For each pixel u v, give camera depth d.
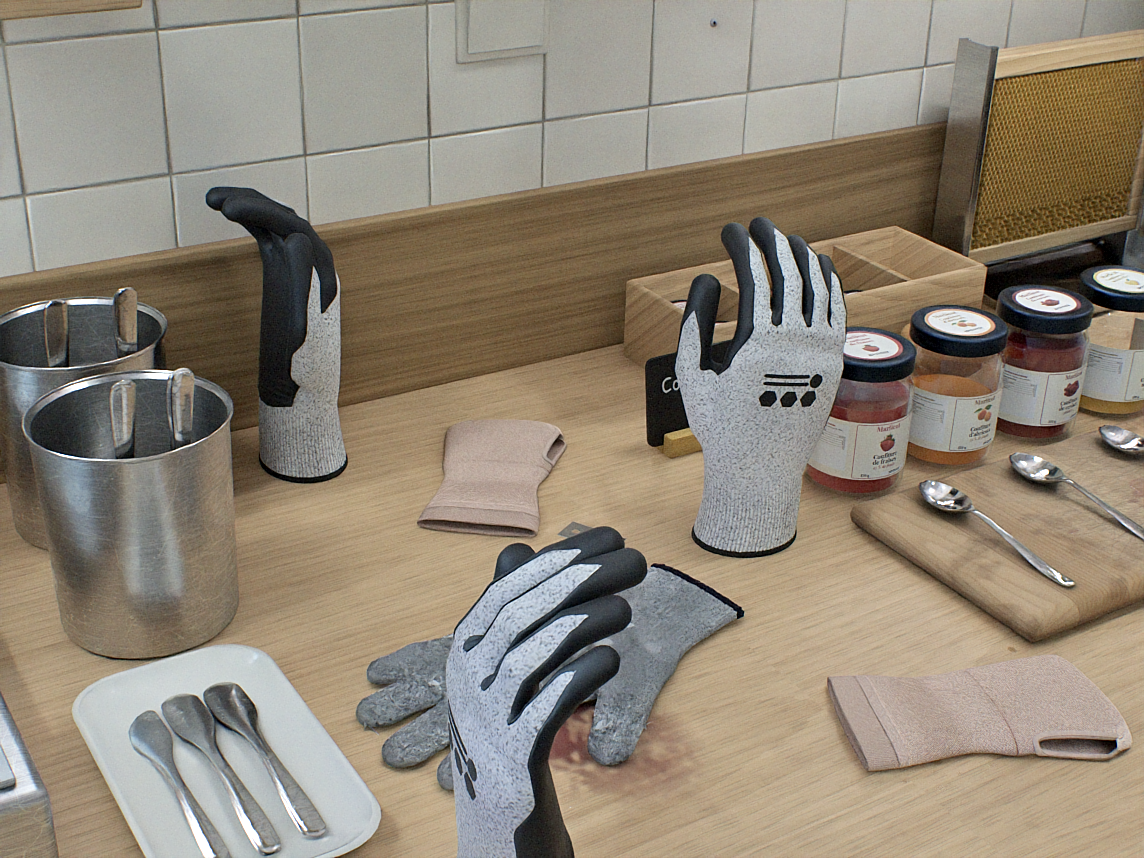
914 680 0.924
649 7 1.265
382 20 1.149
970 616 1.002
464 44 1.188
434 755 0.865
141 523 0.893
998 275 1.539
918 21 1.423
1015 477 1.129
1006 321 1.195
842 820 0.826
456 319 1.272
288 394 1.113
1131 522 1.065
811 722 0.900
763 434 1.022
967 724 0.886
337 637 0.964
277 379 1.120
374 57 1.157
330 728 0.884
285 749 0.850
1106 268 1.270
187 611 0.933
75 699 0.871
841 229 1.458
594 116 1.281
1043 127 1.459
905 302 1.335
